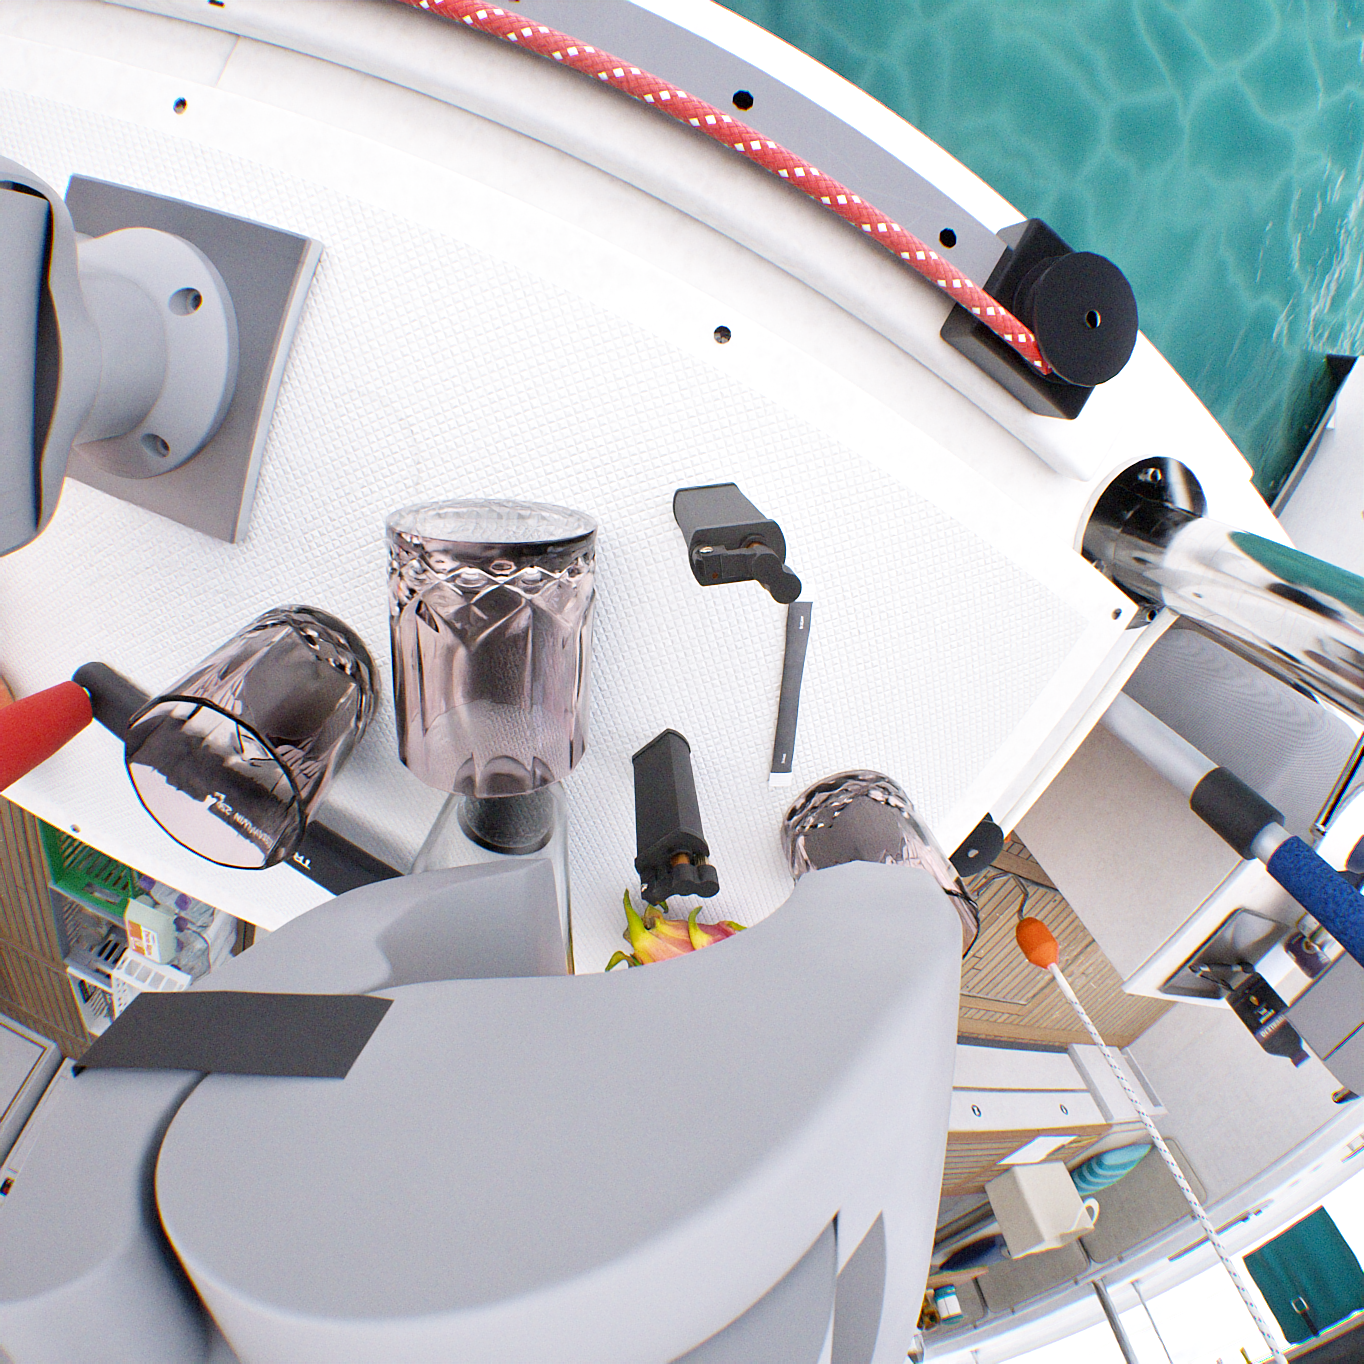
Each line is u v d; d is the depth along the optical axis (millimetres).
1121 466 312
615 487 257
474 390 233
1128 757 1153
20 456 125
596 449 249
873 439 258
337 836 293
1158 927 936
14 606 240
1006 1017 2023
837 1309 53
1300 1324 1082
